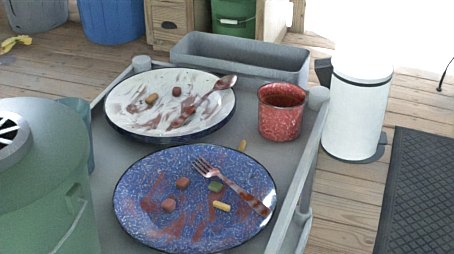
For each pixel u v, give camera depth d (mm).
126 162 912
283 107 904
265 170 862
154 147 946
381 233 1895
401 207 2004
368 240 1876
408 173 2167
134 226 768
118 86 1054
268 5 2652
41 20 3228
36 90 2706
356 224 1941
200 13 2879
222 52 1246
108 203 830
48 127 590
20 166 533
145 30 3208
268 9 2670
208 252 724
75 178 541
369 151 2210
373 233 1903
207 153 906
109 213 812
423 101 2636
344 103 2062
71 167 536
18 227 509
